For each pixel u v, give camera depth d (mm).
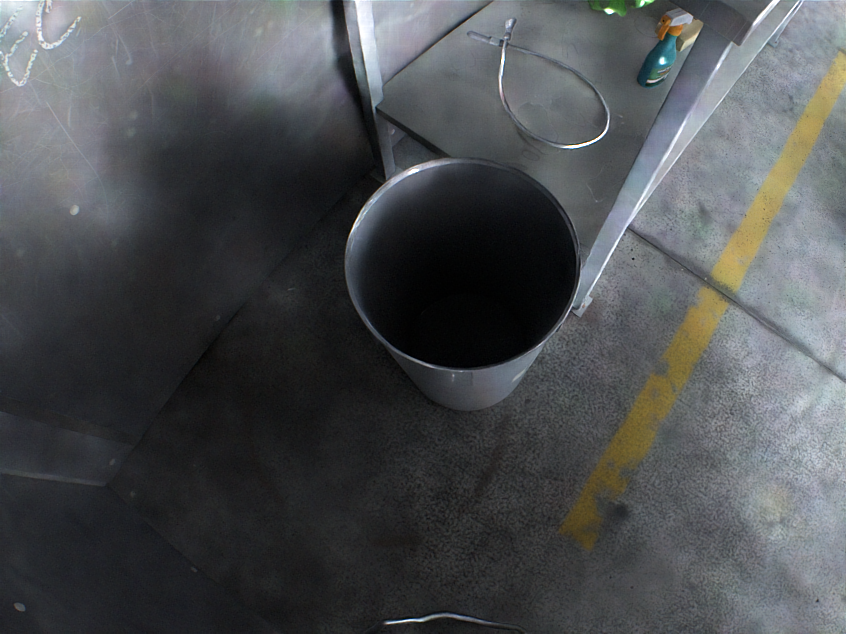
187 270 812
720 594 1192
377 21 904
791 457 1361
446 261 1059
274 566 918
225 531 903
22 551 444
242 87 699
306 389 1049
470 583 1038
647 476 1230
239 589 878
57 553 511
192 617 678
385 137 1114
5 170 382
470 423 1143
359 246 733
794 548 1285
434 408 1128
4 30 300
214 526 898
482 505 1097
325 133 986
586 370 1264
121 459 846
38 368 553
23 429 557
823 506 1346
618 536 1166
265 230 983
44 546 496
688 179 1534
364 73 903
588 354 1278
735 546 1241
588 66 1199
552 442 1187
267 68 725
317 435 1029
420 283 1066
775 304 1492
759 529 1273
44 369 566
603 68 1211
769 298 1492
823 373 1472
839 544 1326
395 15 940
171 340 859
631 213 875
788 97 1795
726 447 1313
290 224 1059
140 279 704
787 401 1408
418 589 1001
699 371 1355
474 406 1088
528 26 1186
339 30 825
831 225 1658
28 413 557
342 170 1130
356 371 1096
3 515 461
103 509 733
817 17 2040
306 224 1120
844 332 1541
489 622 1011
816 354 1484
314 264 1132
